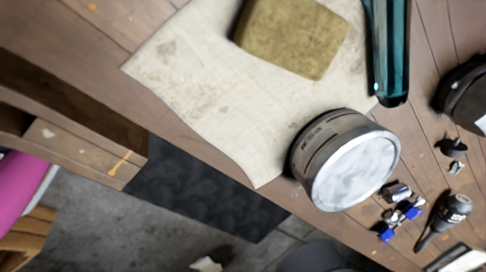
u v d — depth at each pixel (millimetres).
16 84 174
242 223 1745
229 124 231
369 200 381
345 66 235
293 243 2095
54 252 1388
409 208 401
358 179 258
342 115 248
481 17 253
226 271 2020
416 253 553
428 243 565
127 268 1646
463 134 362
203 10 175
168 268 1774
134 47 176
